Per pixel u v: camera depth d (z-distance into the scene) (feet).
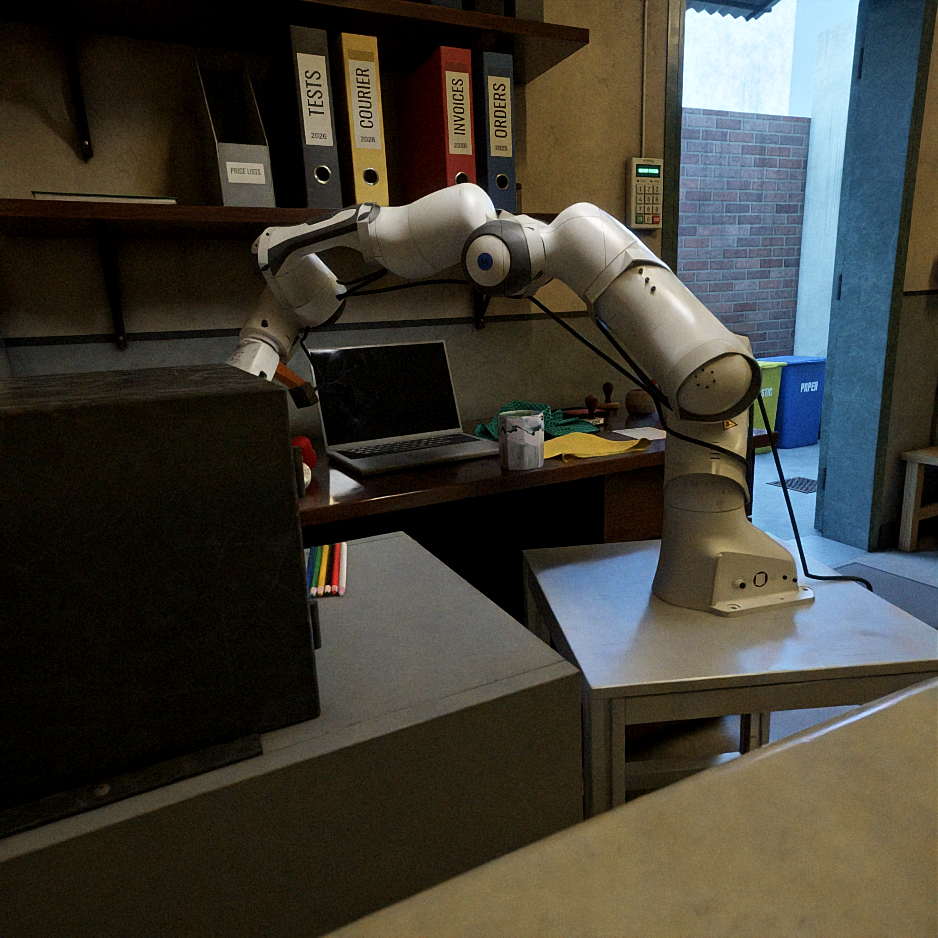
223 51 4.742
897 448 8.836
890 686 2.636
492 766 1.876
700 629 2.922
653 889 0.678
